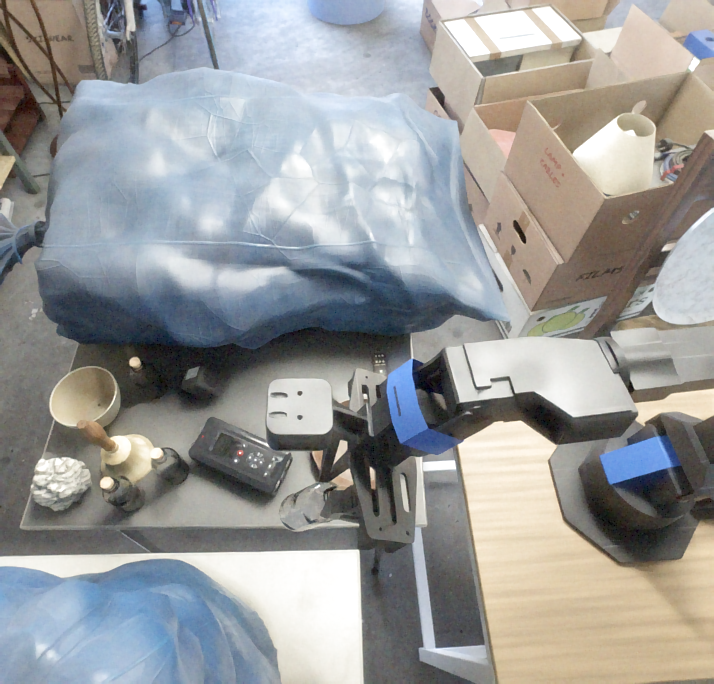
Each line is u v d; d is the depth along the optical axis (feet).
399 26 9.309
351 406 1.373
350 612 2.264
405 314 2.573
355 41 9.018
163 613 1.185
